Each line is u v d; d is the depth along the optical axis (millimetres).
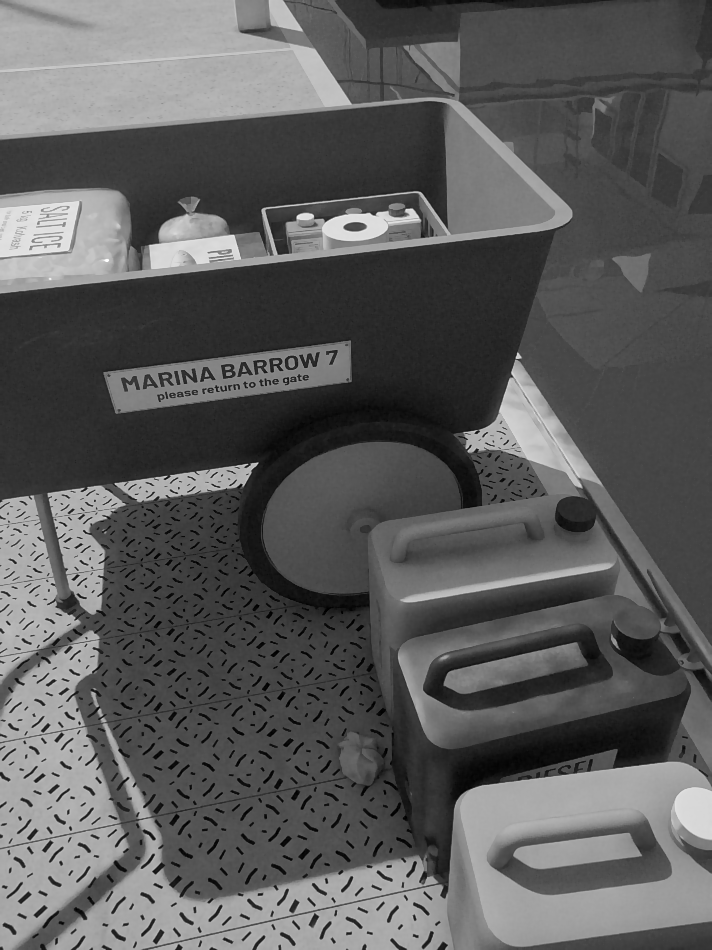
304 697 1301
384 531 1175
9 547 1592
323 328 1135
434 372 1232
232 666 1357
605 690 956
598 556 1122
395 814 1148
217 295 1065
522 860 829
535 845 840
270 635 1400
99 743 1252
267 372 1167
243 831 1137
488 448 1777
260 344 1134
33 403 1131
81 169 1493
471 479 1293
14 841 1140
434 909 1050
